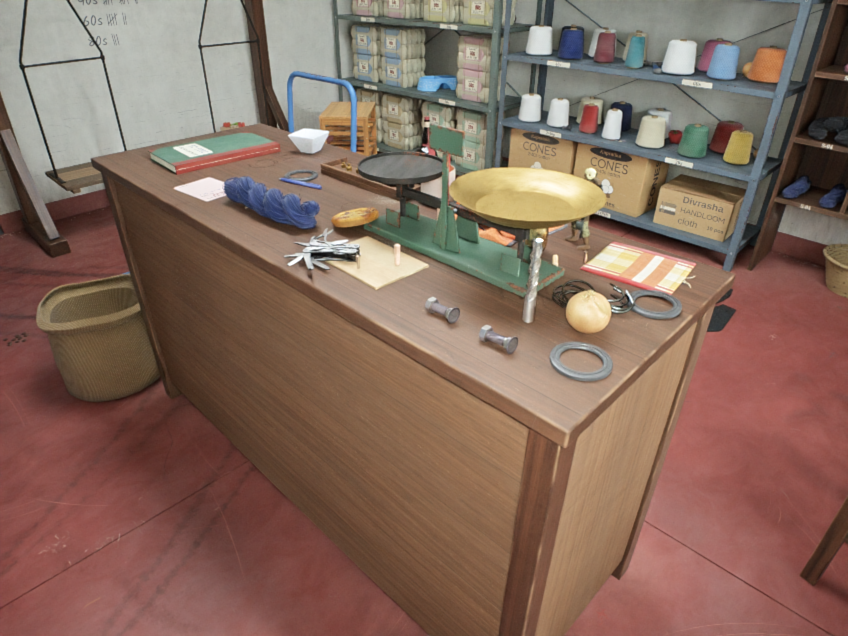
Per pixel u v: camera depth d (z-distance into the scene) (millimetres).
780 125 2974
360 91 4638
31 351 2341
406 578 1249
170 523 1625
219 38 3874
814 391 2153
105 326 1913
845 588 1451
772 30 2835
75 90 3366
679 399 1156
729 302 2729
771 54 2647
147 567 1502
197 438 1922
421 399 935
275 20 4114
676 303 932
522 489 814
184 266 1494
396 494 1127
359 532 1337
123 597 1427
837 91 2723
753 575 1491
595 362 805
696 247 3263
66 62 2967
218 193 1381
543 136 3558
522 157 3726
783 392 2148
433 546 1101
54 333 1901
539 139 3586
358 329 991
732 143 2868
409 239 1120
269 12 4058
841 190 2719
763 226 2887
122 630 1353
